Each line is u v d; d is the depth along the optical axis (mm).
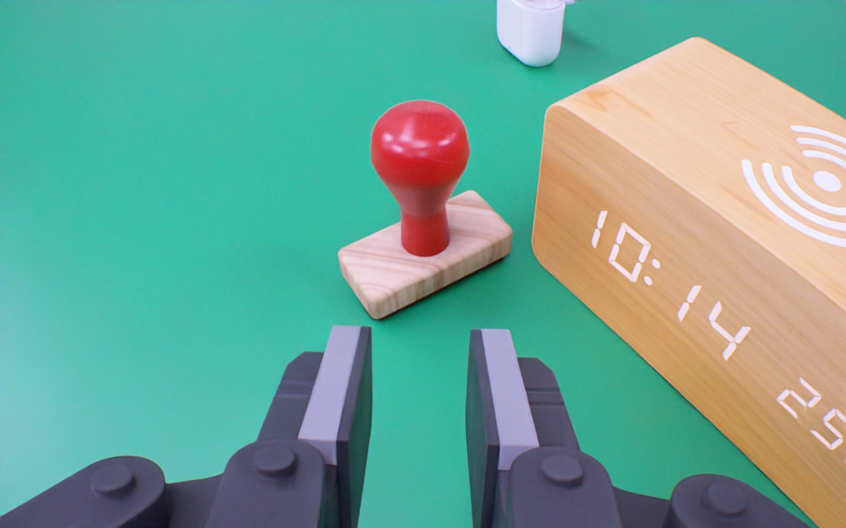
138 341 229
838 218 143
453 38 352
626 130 171
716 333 168
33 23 437
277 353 220
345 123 306
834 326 130
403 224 217
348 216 263
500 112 301
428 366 212
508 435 81
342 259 225
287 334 226
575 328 216
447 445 192
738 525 61
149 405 210
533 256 240
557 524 64
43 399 215
